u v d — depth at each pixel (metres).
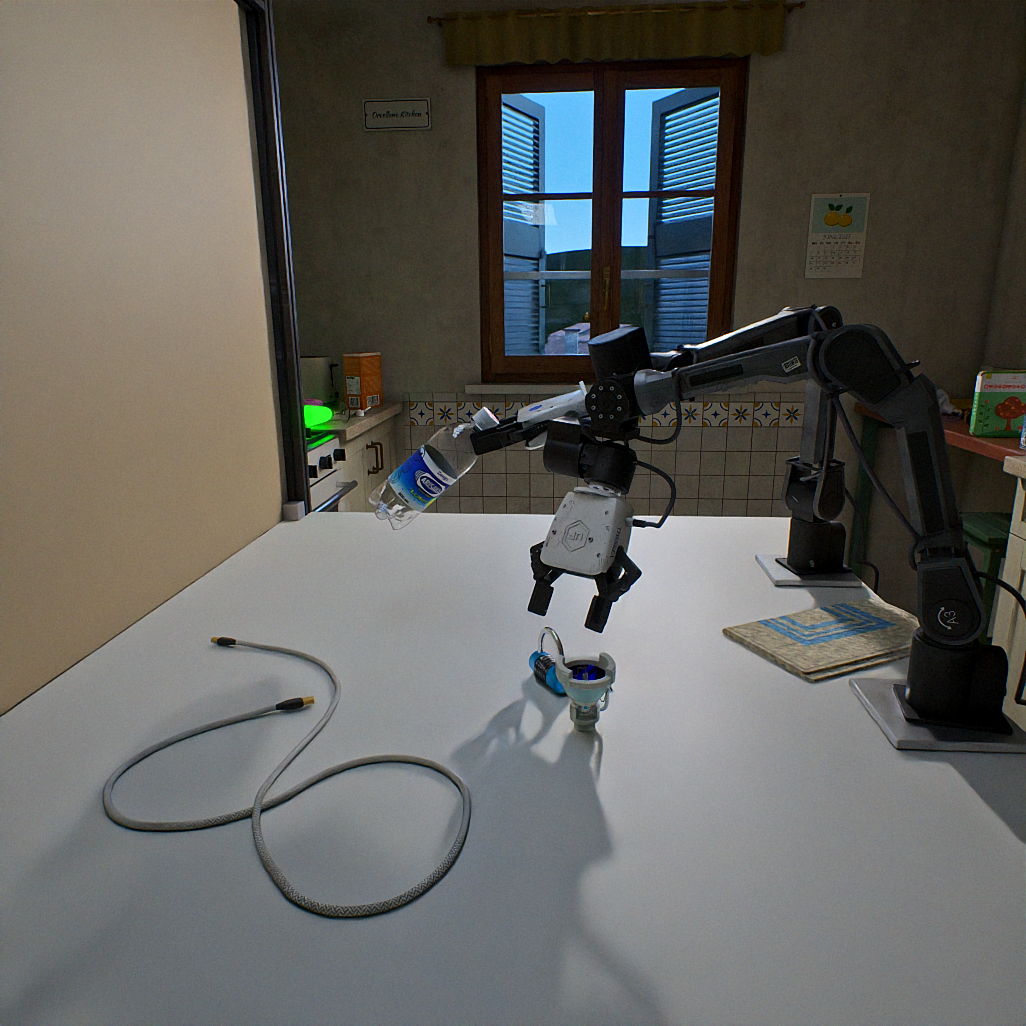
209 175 1.328
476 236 2.949
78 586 0.989
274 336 1.615
